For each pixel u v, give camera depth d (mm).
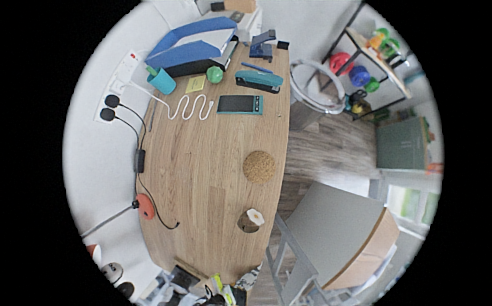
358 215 341
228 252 247
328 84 493
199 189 259
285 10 288
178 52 168
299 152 1006
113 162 167
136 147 270
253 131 267
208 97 273
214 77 235
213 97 273
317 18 276
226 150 264
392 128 675
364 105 722
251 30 272
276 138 266
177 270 205
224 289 146
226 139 266
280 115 263
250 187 259
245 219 255
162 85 224
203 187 259
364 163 998
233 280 237
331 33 351
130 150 241
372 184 973
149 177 260
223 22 186
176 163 263
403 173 572
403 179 591
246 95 262
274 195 258
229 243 249
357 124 1028
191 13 193
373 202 294
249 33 266
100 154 115
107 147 140
